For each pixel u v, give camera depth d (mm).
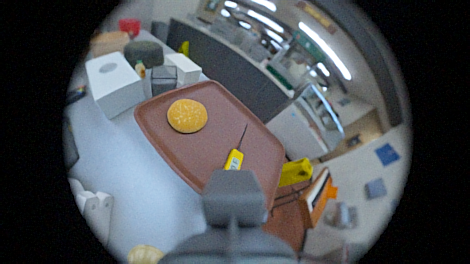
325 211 1155
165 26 1013
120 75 122
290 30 2519
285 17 1953
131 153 139
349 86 2225
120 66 126
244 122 325
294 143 1613
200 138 216
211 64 1515
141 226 86
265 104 1503
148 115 167
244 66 1296
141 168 141
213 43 1248
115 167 106
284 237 960
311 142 1419
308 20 1301
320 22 707
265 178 252
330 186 924
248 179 54
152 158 164
